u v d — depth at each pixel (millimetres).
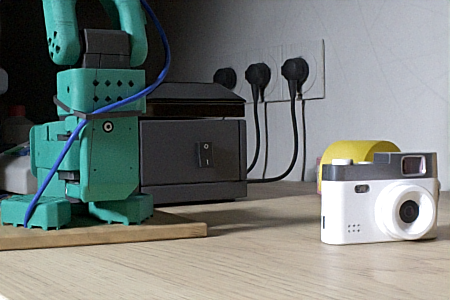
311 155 1015
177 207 689
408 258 383
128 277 354
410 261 374
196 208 676
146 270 371
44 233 449
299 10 1018
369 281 328
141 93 451
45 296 314
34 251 439
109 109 439
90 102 438
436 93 819
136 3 469
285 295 306
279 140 1074
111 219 489
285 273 354
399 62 865
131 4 467
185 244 457
